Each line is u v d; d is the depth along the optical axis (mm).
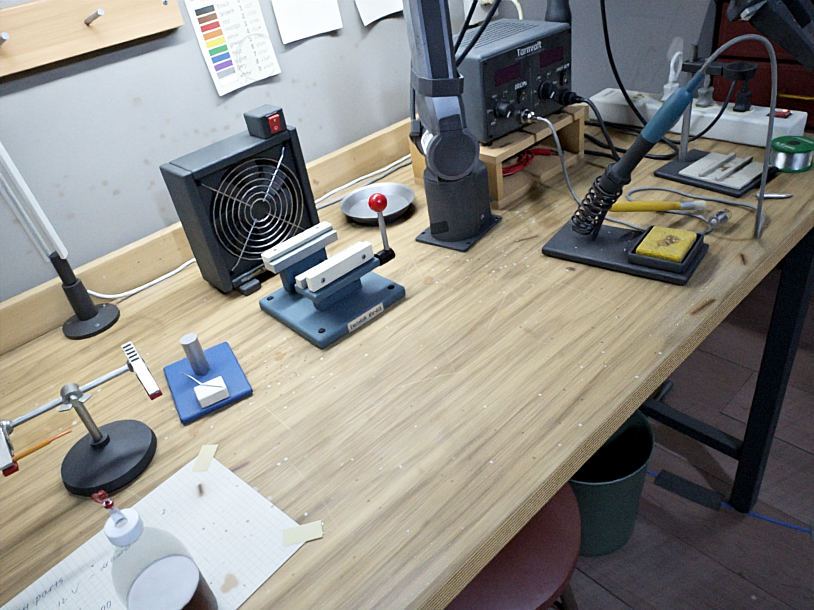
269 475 526
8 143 698
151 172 816
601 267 705
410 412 562
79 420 622
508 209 854
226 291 756
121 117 768
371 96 1014
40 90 702
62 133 731
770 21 660
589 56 1377
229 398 604
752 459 1207
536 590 728
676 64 1649
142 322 756
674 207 751
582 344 602
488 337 633
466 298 695
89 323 752
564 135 948
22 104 694
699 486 1368
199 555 470
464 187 755
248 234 801
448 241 794
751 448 1196
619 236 731
